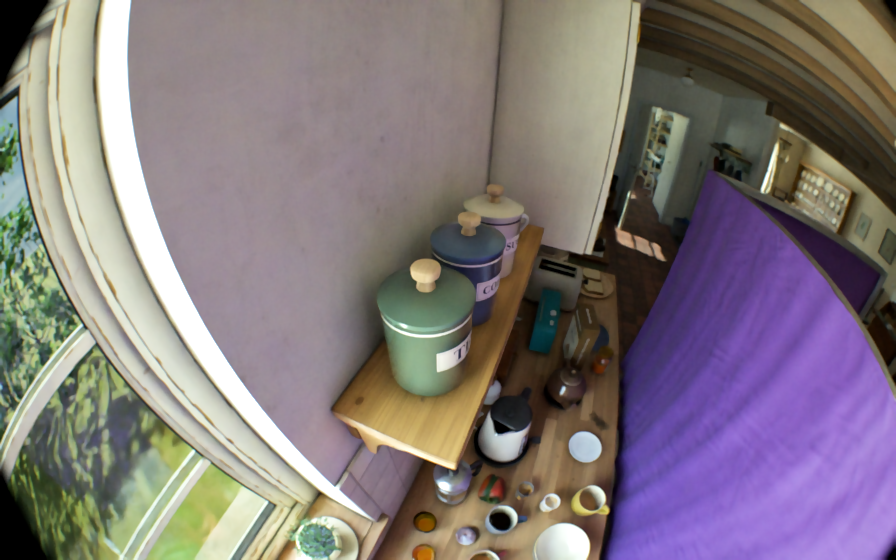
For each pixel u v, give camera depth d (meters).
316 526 0.480
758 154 2.456
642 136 3.695
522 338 1.334
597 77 0.559
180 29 0.078
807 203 4.775
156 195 0.112
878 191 1.372
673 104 3.736
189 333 0.214
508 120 0.690
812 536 0.102
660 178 5.323
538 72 0.598
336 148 0.256
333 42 0.198
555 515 0.730
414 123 0.373
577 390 0.997
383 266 0.404
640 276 3.445
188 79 0.103
